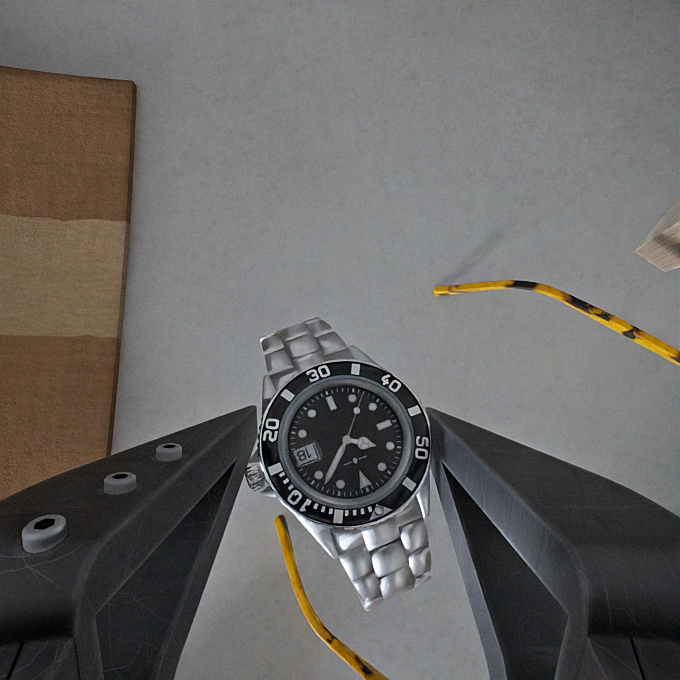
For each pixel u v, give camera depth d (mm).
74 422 206
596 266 220
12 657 65
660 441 212
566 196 223
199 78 227
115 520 75
